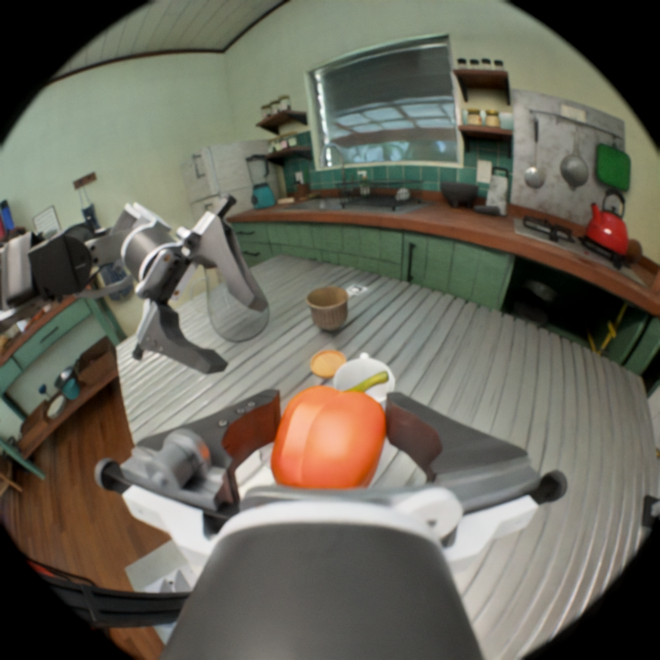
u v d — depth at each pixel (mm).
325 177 1432
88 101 498
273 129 1347
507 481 52
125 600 101
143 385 457
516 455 60
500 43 281
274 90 1143
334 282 756
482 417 317
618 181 311
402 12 374
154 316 163
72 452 918
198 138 1420
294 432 121
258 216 1196
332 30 620
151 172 1275
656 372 401
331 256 1057
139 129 994
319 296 542
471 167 844
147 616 103
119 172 1065
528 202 746
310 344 513
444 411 341
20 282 88
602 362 325
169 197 1501
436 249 714
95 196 997
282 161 1547
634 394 220
